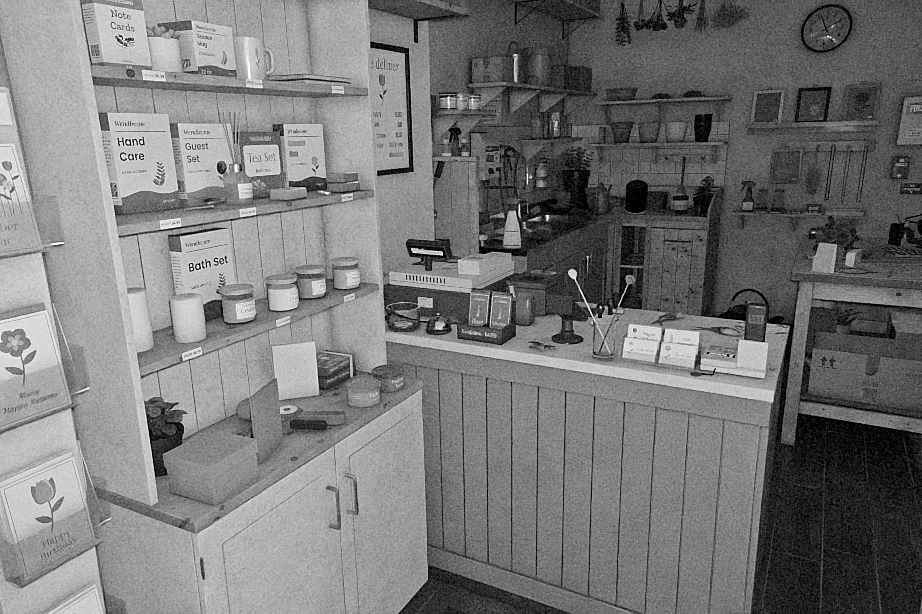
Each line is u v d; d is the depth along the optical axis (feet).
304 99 6.417
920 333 12.029
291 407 5.873
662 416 5.896
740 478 5.698
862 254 11.401
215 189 5.394
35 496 3.615
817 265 10.181
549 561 6.848
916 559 8.100
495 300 6.803
